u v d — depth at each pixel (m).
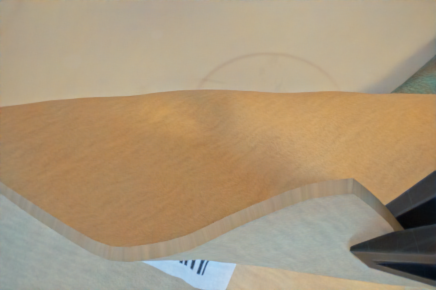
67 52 0.501
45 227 0.363
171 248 0.264
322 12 0.513
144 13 0.516
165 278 0.375
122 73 0.492
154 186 0.303
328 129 0.340
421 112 0.360
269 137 0.331
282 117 0.340
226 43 0.502
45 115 0.313
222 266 0.381
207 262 0.379
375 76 0.486
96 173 0.299
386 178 0.329
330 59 0.493
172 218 0.295
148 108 0.328
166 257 0.266
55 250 0.366
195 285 0.377
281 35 0.504
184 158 0.315
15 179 0.286
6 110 0.311
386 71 0.488
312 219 0.261
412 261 0.260
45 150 0.299
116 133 0.316
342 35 0.503
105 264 0.371
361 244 0.273
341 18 0.510
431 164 0.336
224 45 0.501
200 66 0.493
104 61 0.497
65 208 0.283
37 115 0.312
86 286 0.369
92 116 0.319
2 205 0.357
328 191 0.247
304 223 0.263
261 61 0.494
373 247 0.268
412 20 0.508
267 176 0.319
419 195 0.264
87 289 0.369
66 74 0.492
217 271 0.380
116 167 0.304
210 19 0.512
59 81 0.490
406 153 0.338
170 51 0.499
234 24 0.509
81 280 0.369
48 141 0.303
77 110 0.319
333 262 0.284
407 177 0.330
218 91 0.349
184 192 0.305
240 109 0.338
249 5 0.517
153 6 0.519
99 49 0.502
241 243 0.267
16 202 0.283
